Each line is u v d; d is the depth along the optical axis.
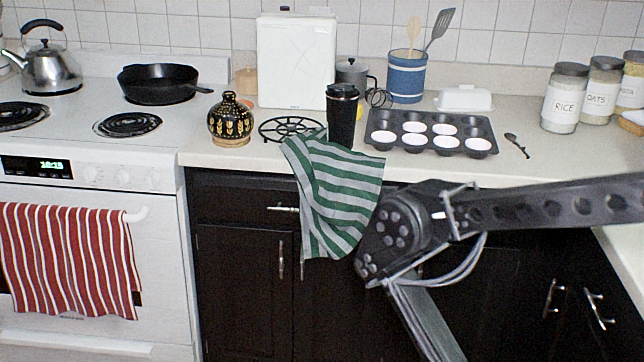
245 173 1.524
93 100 1.797
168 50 2.011
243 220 1.585
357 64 1.850
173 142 1.535
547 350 1.534
